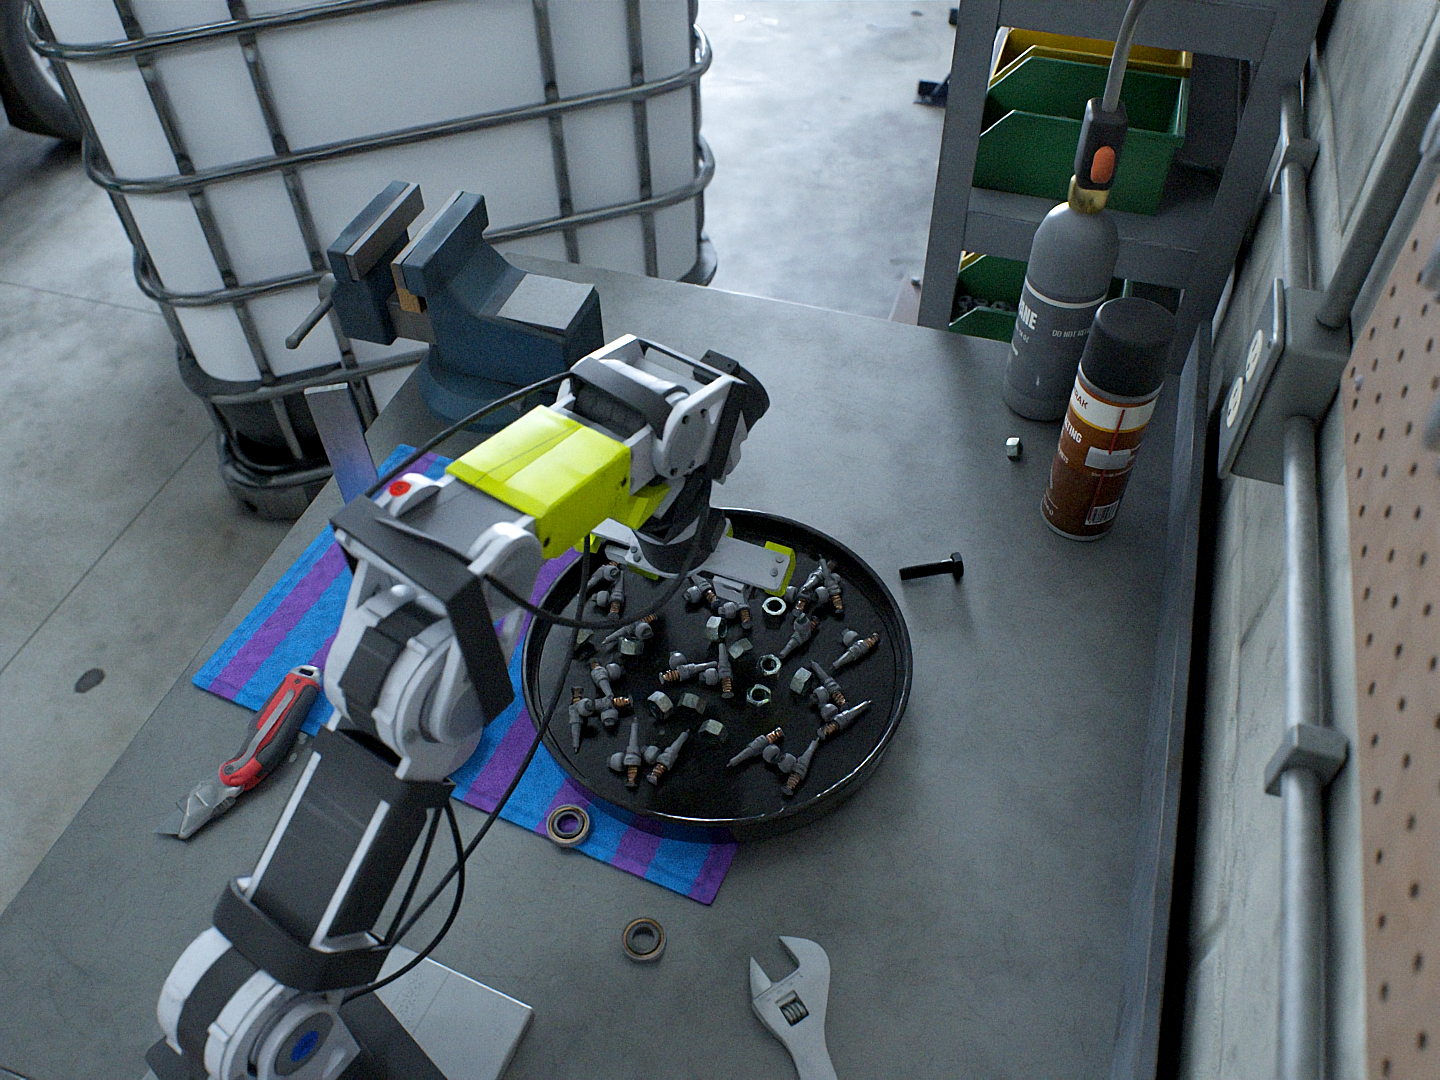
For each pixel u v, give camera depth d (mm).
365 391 2095
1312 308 687
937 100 3293
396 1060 696
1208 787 771
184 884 801
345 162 1790
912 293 2613
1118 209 1160
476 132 1828
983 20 1016
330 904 584
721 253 2812
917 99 3299
